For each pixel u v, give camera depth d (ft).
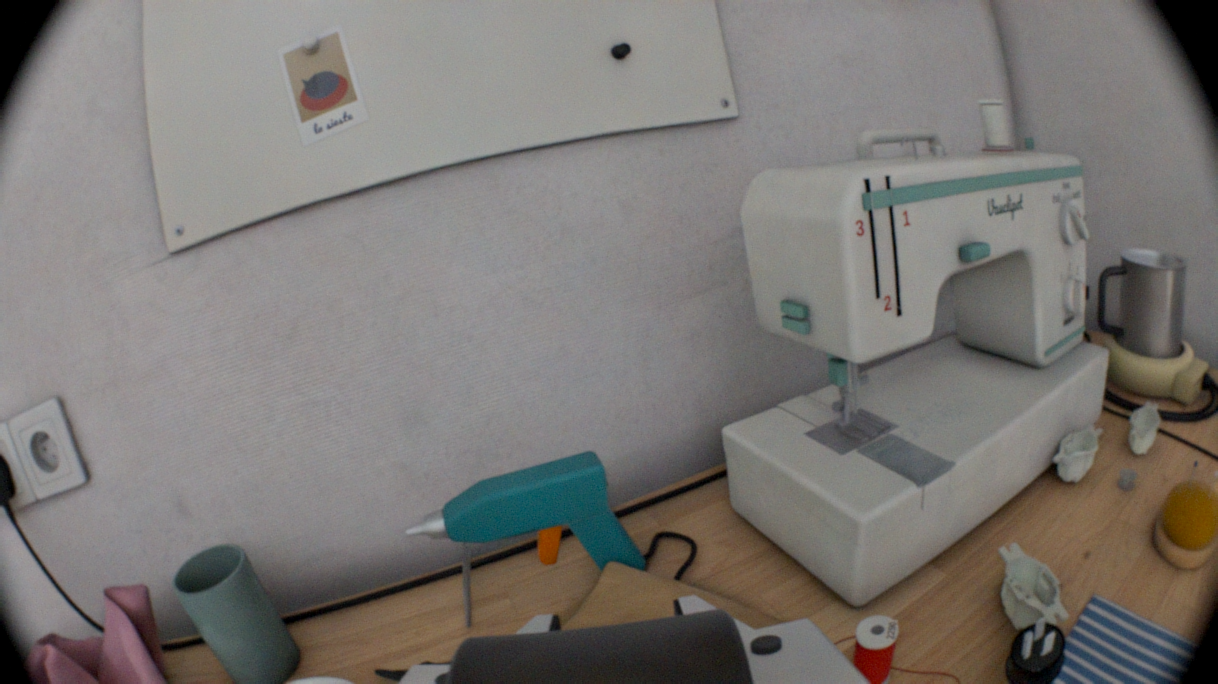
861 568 1.105
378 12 1.239
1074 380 1.323
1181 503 0.850
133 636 0.991
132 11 0.955
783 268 1.223
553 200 1.575
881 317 1.090
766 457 1.370
